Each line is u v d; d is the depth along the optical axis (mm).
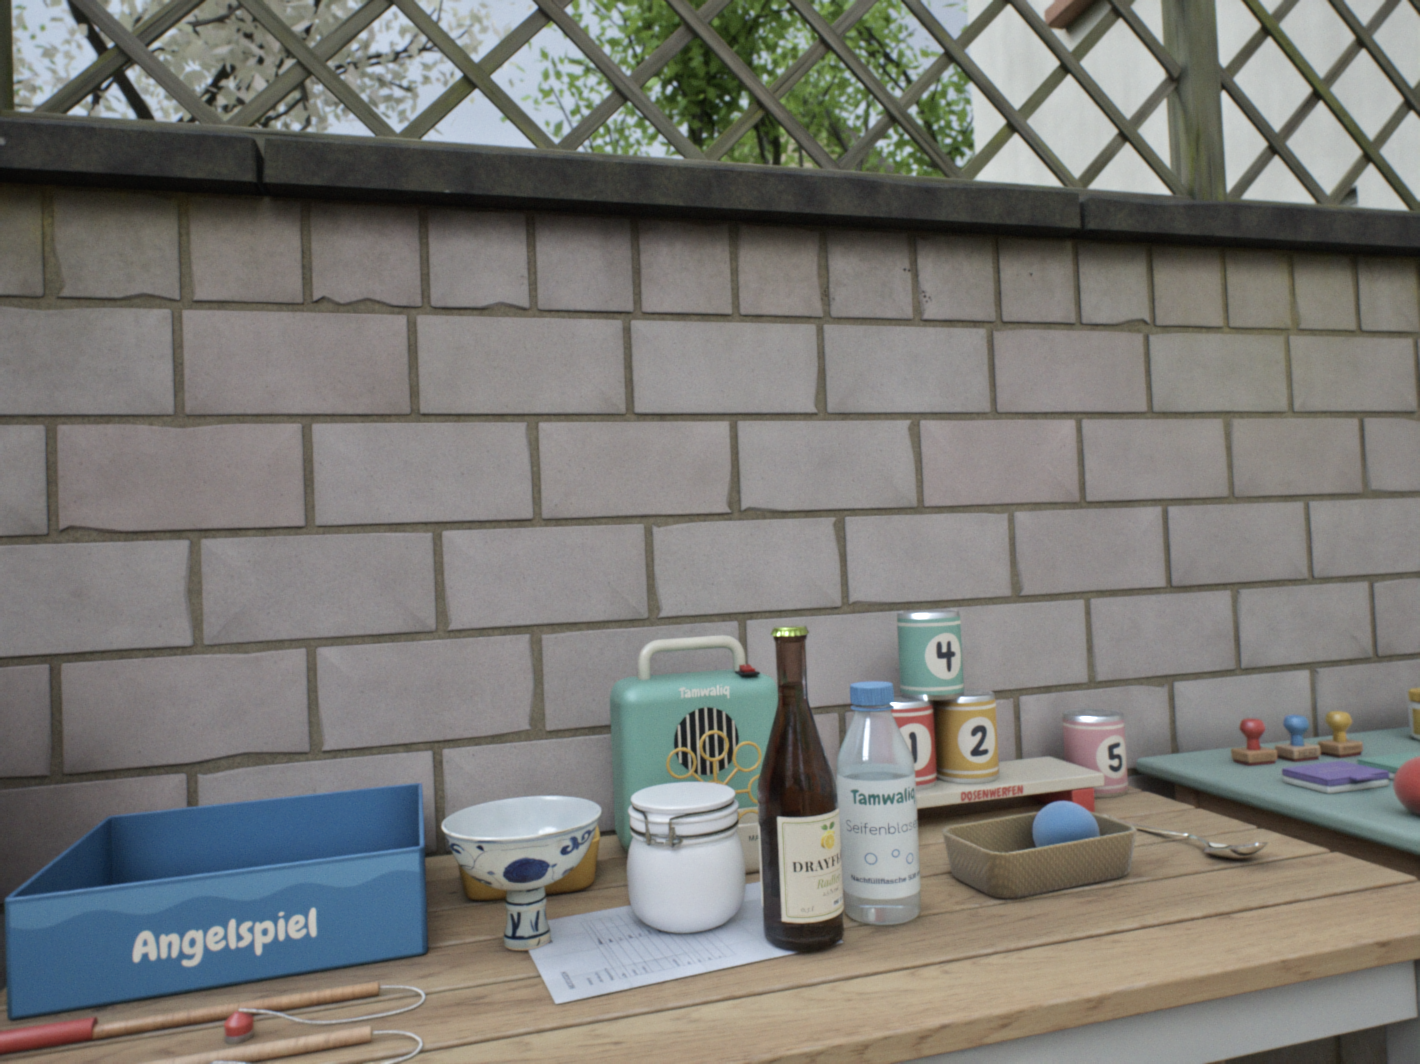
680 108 8446
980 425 1308
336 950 785
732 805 846
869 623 1253
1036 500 1326
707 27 1343
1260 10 1602
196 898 756
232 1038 667
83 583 1017
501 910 905
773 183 1198
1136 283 1383
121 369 1034
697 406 1203
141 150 1011
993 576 1304
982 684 1293
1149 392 1386
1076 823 920
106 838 947
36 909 724
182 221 1058
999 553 1308
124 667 1024
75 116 1123
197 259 1058
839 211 1220
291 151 1050
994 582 1304
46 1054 672
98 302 1033
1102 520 1353
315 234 1091
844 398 1256
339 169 1063
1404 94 1681
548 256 1160
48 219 1024
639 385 1184
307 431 1084
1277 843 1000
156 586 1035
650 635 1176
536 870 774
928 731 1113
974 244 1316
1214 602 1399
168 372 1046
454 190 1095
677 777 993
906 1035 646
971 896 887
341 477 1089
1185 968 719
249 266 1072
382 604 1095
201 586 1049
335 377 1091
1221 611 1401
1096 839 897
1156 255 1394
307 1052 650
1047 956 751
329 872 785
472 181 1100
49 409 1015
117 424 1032
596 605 1160
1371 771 1127
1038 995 687
